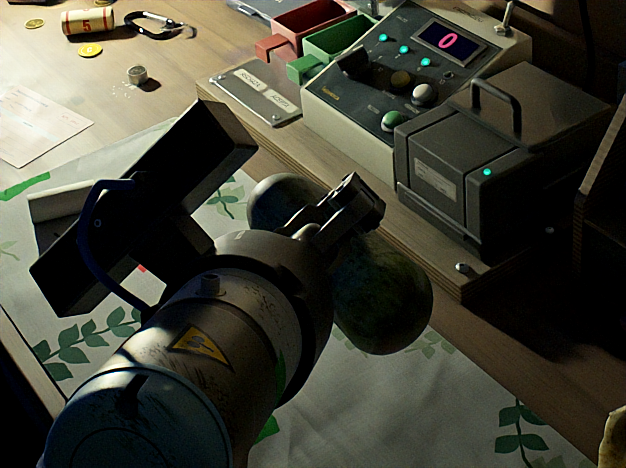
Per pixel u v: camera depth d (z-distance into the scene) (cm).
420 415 76.3
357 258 63.8
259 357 46.1
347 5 114.2
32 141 110.2
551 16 110.1
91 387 40.4
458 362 79.9
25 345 86.4
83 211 50.9
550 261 87.8
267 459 74.6
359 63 100.5
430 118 90.3
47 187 103.4
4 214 100.7
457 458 73.0
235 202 98.4
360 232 58.5
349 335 62.9
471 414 75.9
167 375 40.7
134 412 39.7
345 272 63.4
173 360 42.0
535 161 84.7
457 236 86.6
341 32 111.5
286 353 49.0
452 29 99.7
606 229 80.3
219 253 52.7
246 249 53.1
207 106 53.3
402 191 92.0
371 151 95.4
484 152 85.7
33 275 56.2
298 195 68.9
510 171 83.6
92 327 87.1
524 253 86.6
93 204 50.5
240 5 127.1
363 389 78.8
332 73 102.2
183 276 53.0
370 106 97.3
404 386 78.6
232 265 52.3
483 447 73.5
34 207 97.4
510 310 83.8
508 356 80.0
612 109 100.9
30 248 96.2
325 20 117.2
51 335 86.8
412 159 89.0
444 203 87.3
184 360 42.2
